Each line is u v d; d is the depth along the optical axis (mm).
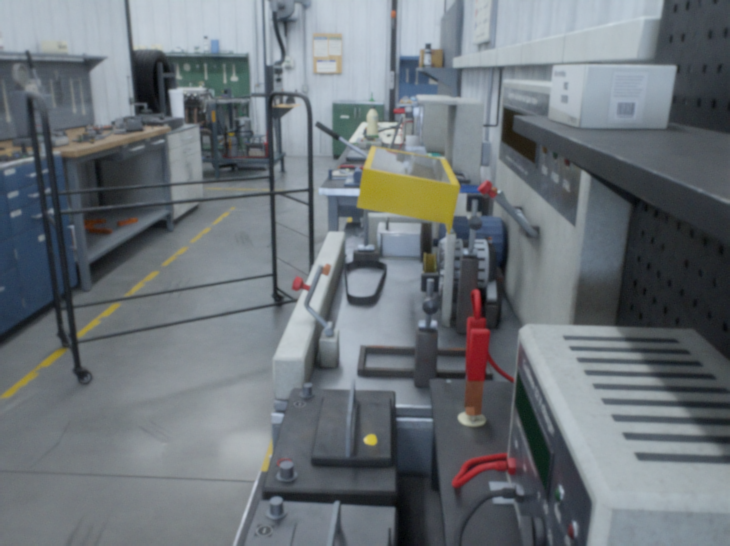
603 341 687
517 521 727
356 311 1577
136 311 3835
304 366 1132
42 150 3670
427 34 10128
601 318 1069
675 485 448
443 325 1488
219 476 2298
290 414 1001
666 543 442
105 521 2063
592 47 1178
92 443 2488
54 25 4898
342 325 1490
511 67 2332
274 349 3342
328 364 1274
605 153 528
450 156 2356
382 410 989
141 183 5704
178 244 5296
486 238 1554
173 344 3386
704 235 753
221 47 10340
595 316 1069
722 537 439
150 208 5769
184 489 2224
